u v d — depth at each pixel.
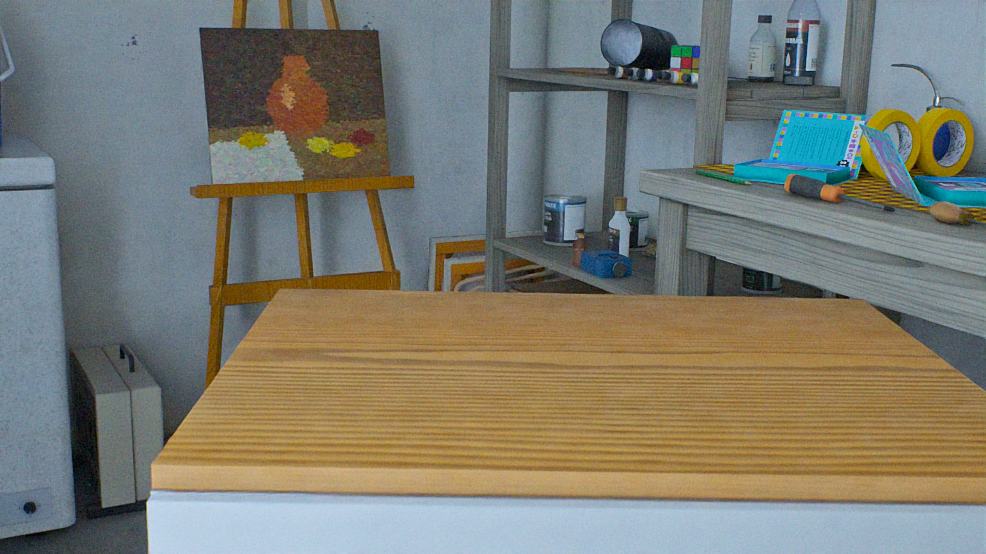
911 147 1.964
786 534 0.923
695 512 0.918
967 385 1.176
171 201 3.047
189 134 3.033
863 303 1.507
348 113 2.966
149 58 2.947
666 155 2.989
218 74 2.815
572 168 3.402
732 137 2.752
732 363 1.232
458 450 0.970
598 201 3.293
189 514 0.912
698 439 1.008
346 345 1.265
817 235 1.664
